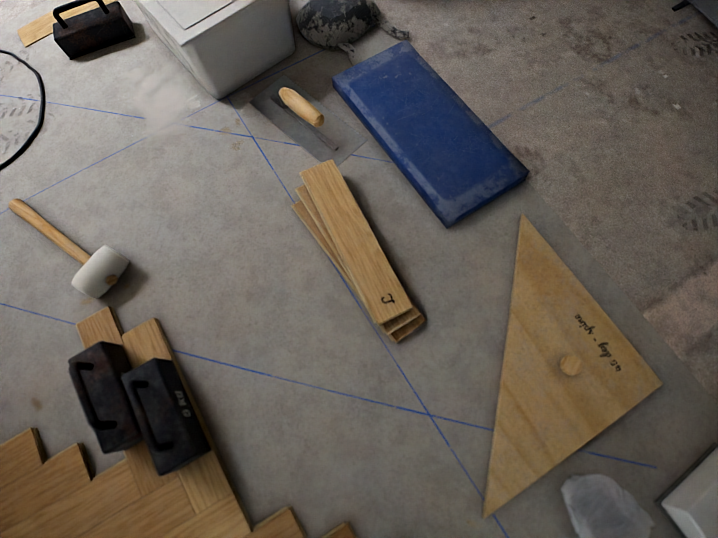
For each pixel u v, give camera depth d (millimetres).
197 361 703
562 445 627
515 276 722
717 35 920
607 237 756
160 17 741
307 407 672
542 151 824
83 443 663
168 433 594
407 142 802
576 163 812
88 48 946
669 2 958
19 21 1012
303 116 793
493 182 766
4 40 991
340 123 857
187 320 728
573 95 868
